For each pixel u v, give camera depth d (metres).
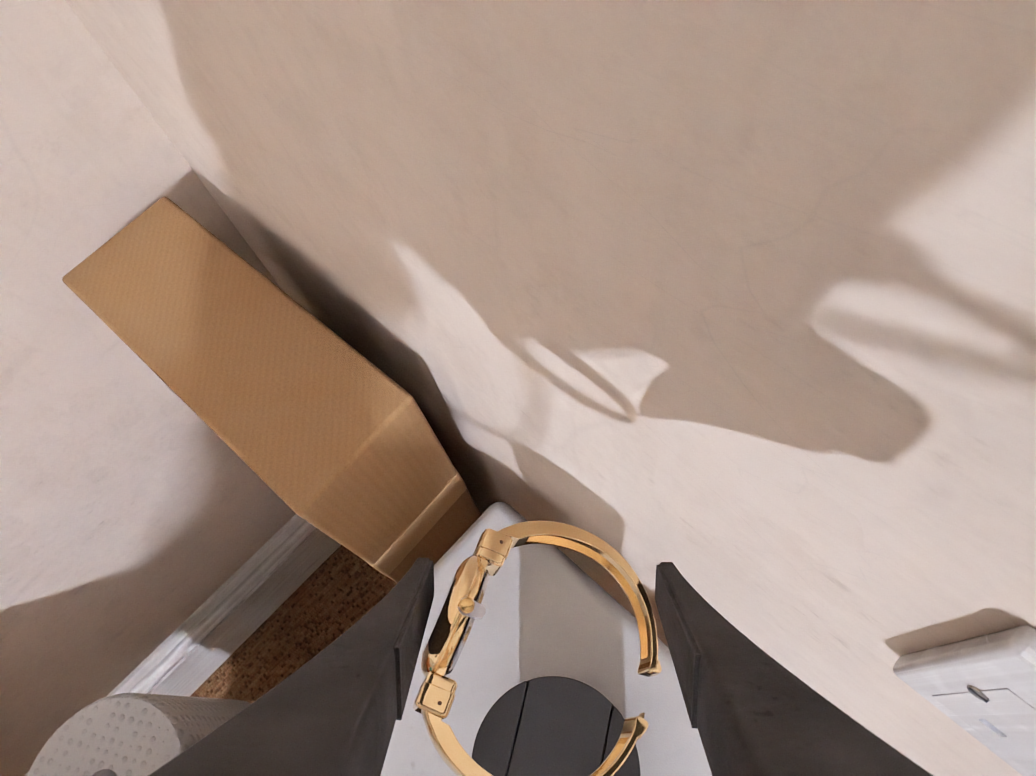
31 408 0.669
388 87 0.221
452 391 0.514
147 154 0.605
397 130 0.240
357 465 0.453
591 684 0.468
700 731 0.146
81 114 0.548
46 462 0.720
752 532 0.275
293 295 0.782
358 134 0.270
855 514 0.203
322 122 0.290
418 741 0.466
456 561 0.517
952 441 0.148
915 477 0.168
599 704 0.307
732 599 0.369
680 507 0.318
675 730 0.450
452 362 0.443
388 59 0.207
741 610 0.372
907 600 0.219
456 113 0.201
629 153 0.156
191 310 0.515
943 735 0.286
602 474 0.376
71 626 0.902
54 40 0.505
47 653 0.899
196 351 0.498
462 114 0.199
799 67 0.110
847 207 0.123
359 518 0.500
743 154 0.132
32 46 0.498
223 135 0.444
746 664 0.141
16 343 0.620
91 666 0.985
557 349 0.284
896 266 0.125
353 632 0.154
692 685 0.149
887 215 0.118
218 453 0.913
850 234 0.127
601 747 0.300
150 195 0.629
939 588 0.199
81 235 0.605
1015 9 0.083
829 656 0.319
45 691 0.943
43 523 0.765
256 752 0.114
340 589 1.257
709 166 0.141
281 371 0.481
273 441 0.457
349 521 0.490
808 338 0.158
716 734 0.133
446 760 0.168
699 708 0.147
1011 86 0.090
